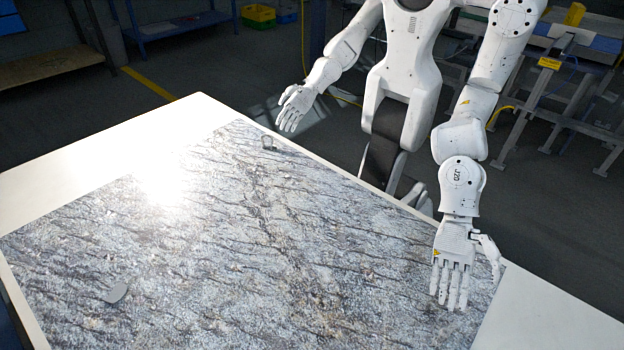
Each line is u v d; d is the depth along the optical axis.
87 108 2.841
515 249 1.827
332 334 0.684
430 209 1.527
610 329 0.704
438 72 0.941
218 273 0.784
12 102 2.888
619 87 3.538
